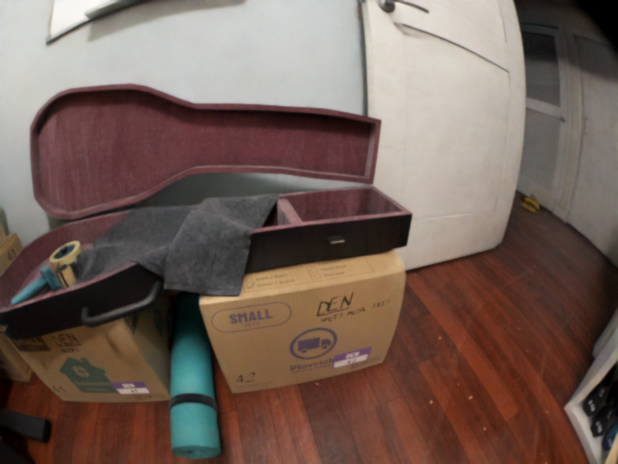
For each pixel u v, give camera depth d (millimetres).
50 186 617
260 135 627
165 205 827
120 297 423
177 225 598
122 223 646
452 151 764
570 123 980
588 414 256
